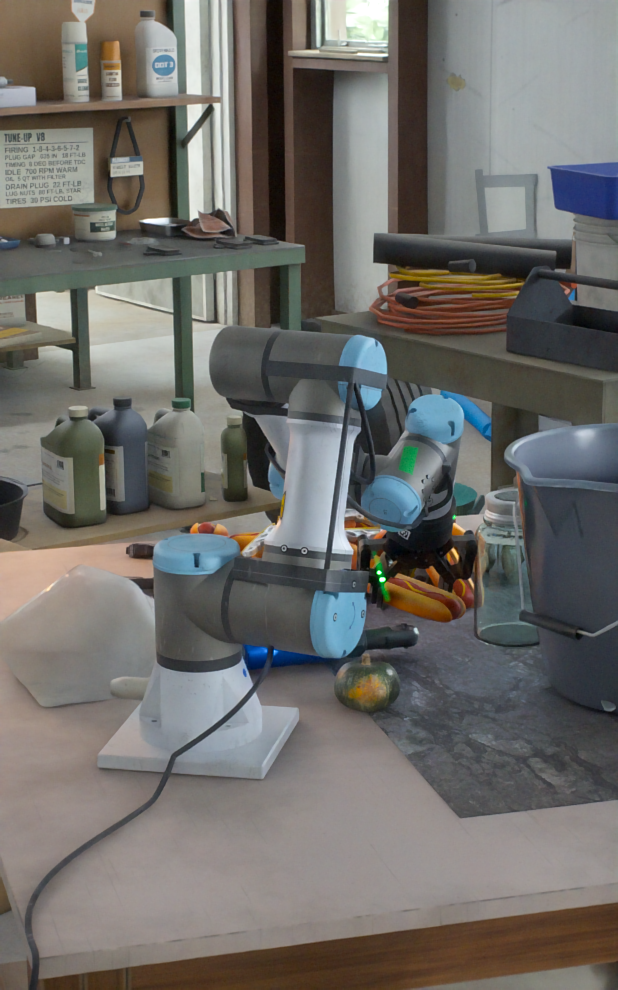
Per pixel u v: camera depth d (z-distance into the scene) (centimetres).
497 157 830.7
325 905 185.5
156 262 516.4
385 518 227.2
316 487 210.6
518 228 827.2
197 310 944.6
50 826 202.8
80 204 557.9
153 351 878.6
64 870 193.1
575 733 225.3
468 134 842.3
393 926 184.5
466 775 214.1
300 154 906.4
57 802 208.5
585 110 788.3
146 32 551.6
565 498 222.0
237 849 197.2
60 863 193.0
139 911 184.7
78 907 185.6
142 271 514.5
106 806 207.4
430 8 849.0
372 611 267.4
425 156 864.5
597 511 220.8
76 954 177.2
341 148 911.2
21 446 711.4
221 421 746.6
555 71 797.6
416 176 863.8
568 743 222.5
